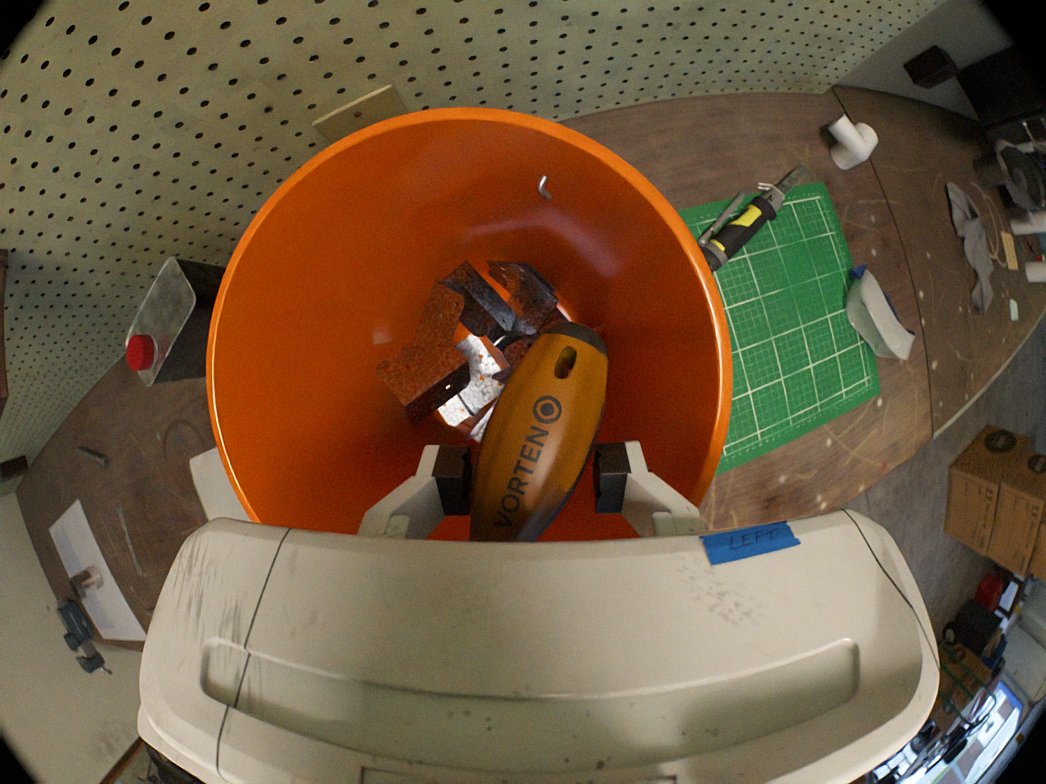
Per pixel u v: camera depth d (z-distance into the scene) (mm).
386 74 240
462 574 86
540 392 124
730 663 62
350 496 270
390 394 393
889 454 444
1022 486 691
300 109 236
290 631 72
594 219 218
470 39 231
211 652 65
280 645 69
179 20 85
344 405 316
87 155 120
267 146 260
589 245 257
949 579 1409
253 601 77
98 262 236
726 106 398
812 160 399
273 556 89
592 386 128
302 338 260
